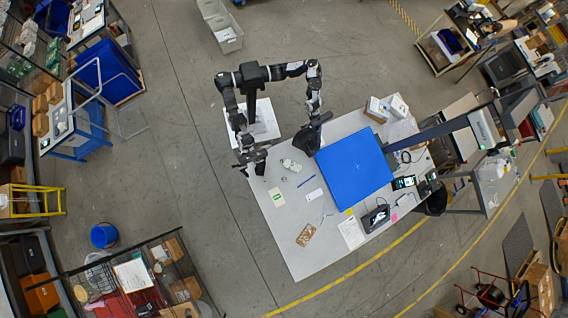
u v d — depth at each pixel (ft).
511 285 5.570
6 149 5.884
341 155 3.951
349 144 3.986
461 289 5.607
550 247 5.853
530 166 6.895
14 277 4.764
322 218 3.949
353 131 4.227
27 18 8.202
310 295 6.256
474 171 3.947
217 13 8.078
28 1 7.869
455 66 7.408
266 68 3.170
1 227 5.063
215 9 7.834
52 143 4.717
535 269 4.950
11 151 5.529
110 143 6.919
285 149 4.165
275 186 4.053
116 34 7.297
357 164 3.922
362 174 3.890
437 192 5.436
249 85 3.263
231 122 2.909
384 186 4.035
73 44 4.606
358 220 3.931
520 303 3.386
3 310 3.174
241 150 2.692
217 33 7.358
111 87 6.280
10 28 6.979
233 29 7.500
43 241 5.831
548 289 4.209
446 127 2.211
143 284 3.652
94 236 5.897
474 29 4.937
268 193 4.033
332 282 6.318
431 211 5.312
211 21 6.978
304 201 4.004
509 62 6.304
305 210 3.977
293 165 4.073
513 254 5.933
